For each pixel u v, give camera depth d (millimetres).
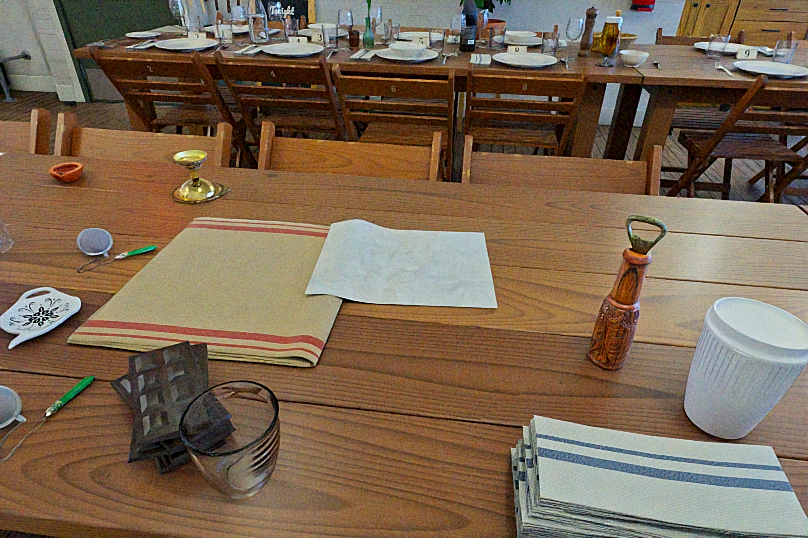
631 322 578
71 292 733
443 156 2212
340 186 1064
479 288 756
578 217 962
